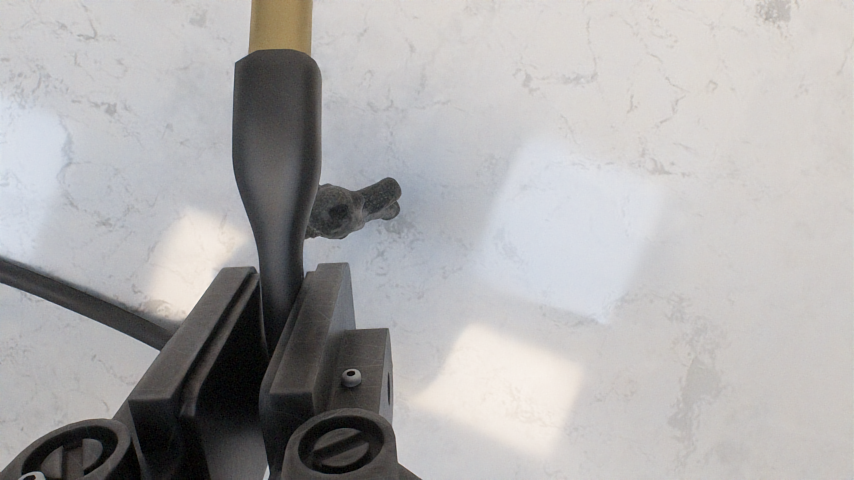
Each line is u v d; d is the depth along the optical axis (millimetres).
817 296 216
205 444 76
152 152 213
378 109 213
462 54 212
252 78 99
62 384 216
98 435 71
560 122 213
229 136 213
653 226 215
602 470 218
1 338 215
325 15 211
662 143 214
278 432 73
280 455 73
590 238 215
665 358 217
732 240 215
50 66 211
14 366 216
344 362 91
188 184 213
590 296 216
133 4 211
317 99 102
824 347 217
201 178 213
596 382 217
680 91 213
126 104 212
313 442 69
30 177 213
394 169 214
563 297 216
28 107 212
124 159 213
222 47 212
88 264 214
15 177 213
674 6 212
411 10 211
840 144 214
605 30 212
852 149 214
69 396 216
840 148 214
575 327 216
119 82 212
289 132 97
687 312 216
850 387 218
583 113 213
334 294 94
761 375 217
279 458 72
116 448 67
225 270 104
